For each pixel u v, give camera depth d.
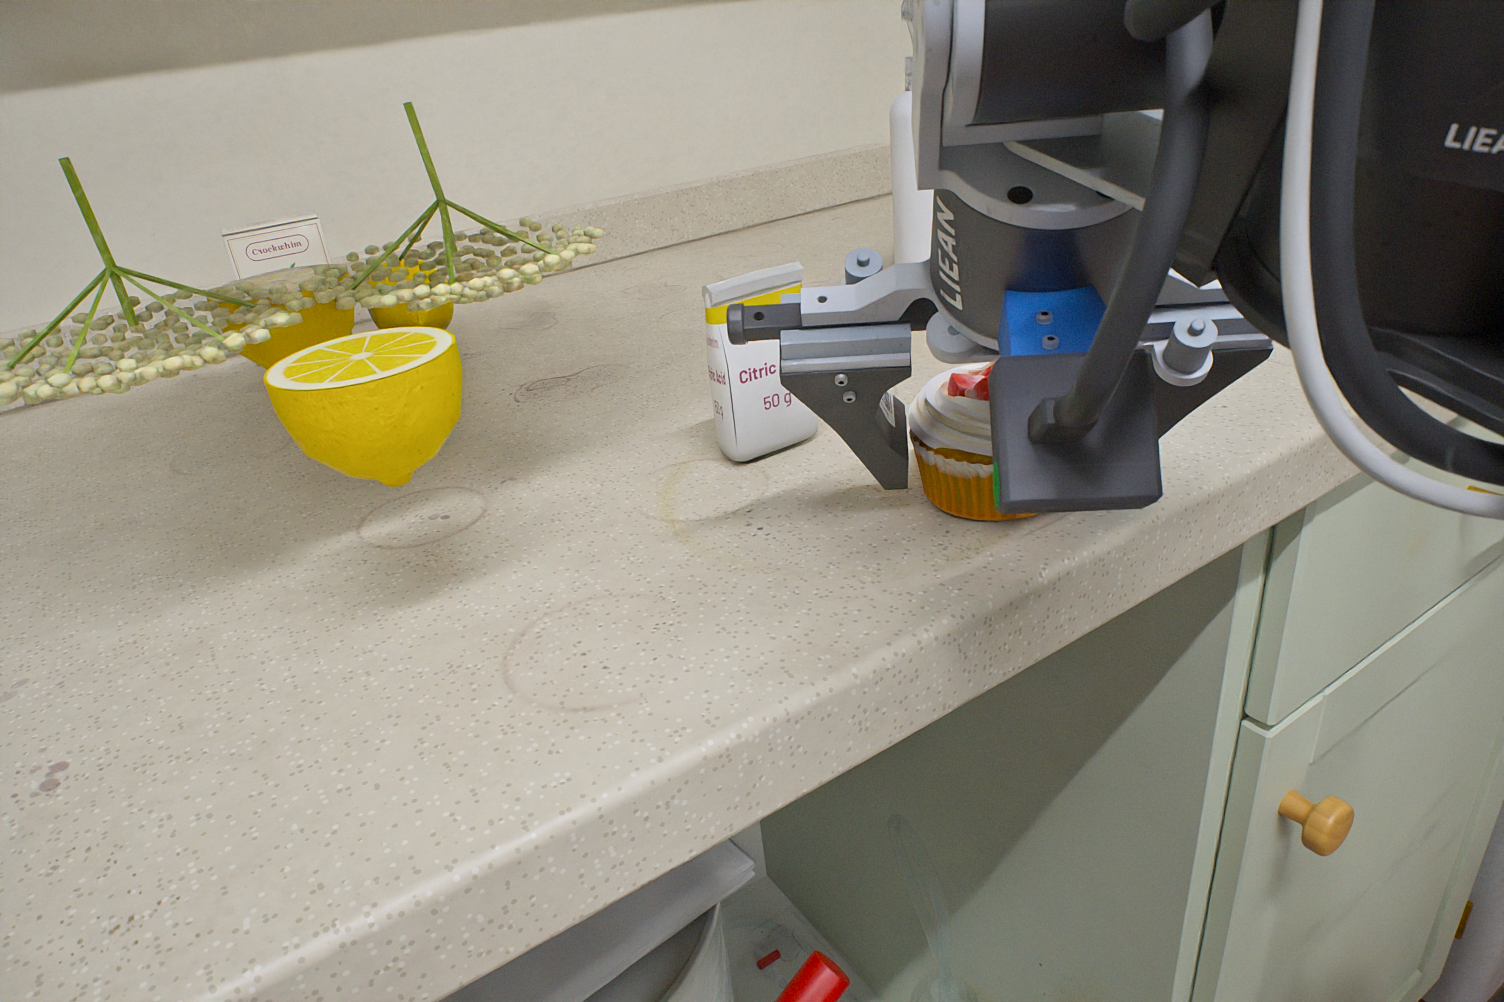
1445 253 0.154
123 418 0.598
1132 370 0.225
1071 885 0.684
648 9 0.790
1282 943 0.681
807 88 0.895
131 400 0.630
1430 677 0.662
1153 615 0.539
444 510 0.432
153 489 0.490
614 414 0.514
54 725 0.318
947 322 0.284
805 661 0.307
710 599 0.345
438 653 0.333
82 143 0.618
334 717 0.307
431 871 0.246
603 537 0.394
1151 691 0.559
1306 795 0.605
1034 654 0.351
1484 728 0.785
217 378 0.652
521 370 0.596
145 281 0.663
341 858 0.253
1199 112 0.156
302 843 0.259
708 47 0.829
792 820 1.071
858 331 0.301
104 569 0.416
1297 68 0.137
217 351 0.299
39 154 0.608
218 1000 0.220
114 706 0.324
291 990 0.228
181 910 0.242
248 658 0.342
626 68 0.797
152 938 0.235
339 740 0.296
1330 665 0.536
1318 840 0.540
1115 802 0.616
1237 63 0.151
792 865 1.116
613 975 0.668
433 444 0.302
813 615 0.329
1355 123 0.138
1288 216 0.147
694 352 0.592
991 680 0.341
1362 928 0.785
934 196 0.259
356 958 0.235
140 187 0.644
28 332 0.345
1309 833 0.544
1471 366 0.161
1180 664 0.534
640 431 0.490
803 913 1.137
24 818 0.278
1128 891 0.634
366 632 0.349
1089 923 0.681
